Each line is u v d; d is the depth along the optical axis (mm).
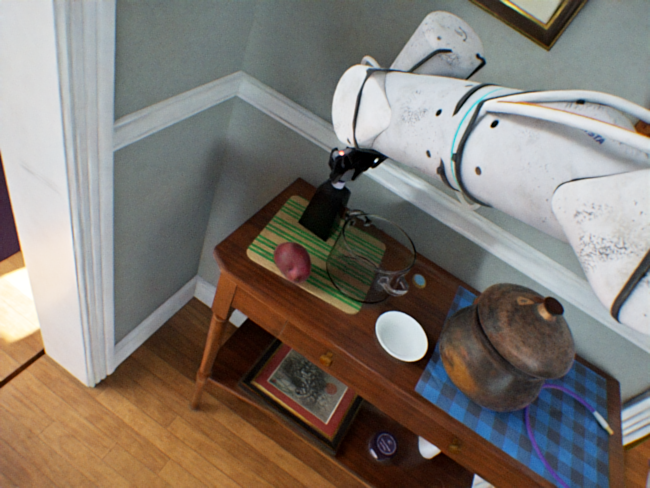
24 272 1507
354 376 886
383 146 505
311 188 1100
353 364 809
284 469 1358
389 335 858
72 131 689
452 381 797
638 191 239
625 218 245
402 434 1302
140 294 1286
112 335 1230
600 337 989
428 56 572
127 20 673
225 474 1292
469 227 989
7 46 638
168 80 845
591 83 743
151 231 1130
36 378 1293
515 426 811
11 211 1648
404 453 1263
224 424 1391
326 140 1043
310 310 839
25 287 1472
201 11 811
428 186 981
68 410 1265
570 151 292
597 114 298
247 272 851
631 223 242
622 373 1011
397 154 487
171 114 900
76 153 725
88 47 622
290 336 915
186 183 1147
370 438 1261
